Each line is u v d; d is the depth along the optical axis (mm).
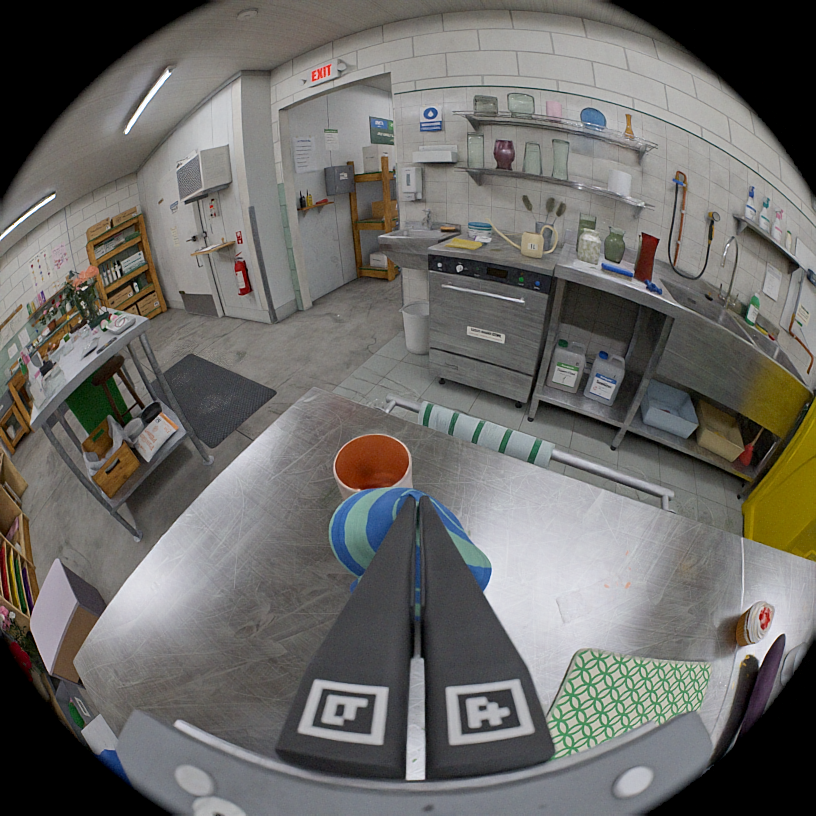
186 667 198
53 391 653
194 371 2296
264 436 465
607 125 861
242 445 1660
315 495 385
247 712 176
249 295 2751
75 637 454
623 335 1659
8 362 1359
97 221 2144
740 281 912
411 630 71
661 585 250
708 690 111
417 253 1693
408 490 180
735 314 1018
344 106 2145
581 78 695
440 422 503
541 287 1243
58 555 895
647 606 237
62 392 655
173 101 965
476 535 338
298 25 573
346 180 2630
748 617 140
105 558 1012
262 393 1994
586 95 778
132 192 2453
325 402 519
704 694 109
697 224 927
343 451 339
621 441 1566
